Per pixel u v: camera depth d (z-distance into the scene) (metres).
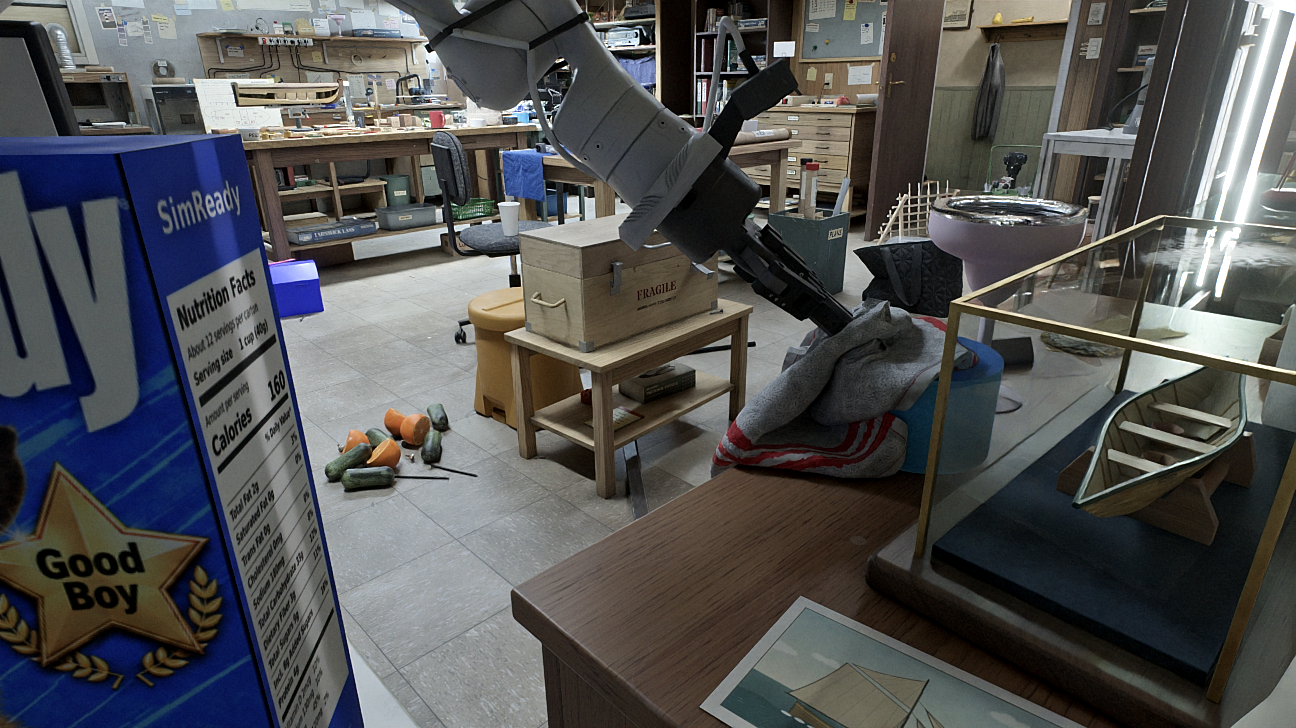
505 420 2.424
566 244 1.854
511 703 1.344
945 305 3.412
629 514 1.918
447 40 0.486
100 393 0.205
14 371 0.200
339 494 2.033
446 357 3.026
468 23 0.477
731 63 6.122
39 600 0.227
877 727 0.330
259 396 0.253
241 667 0.243
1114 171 2.390
